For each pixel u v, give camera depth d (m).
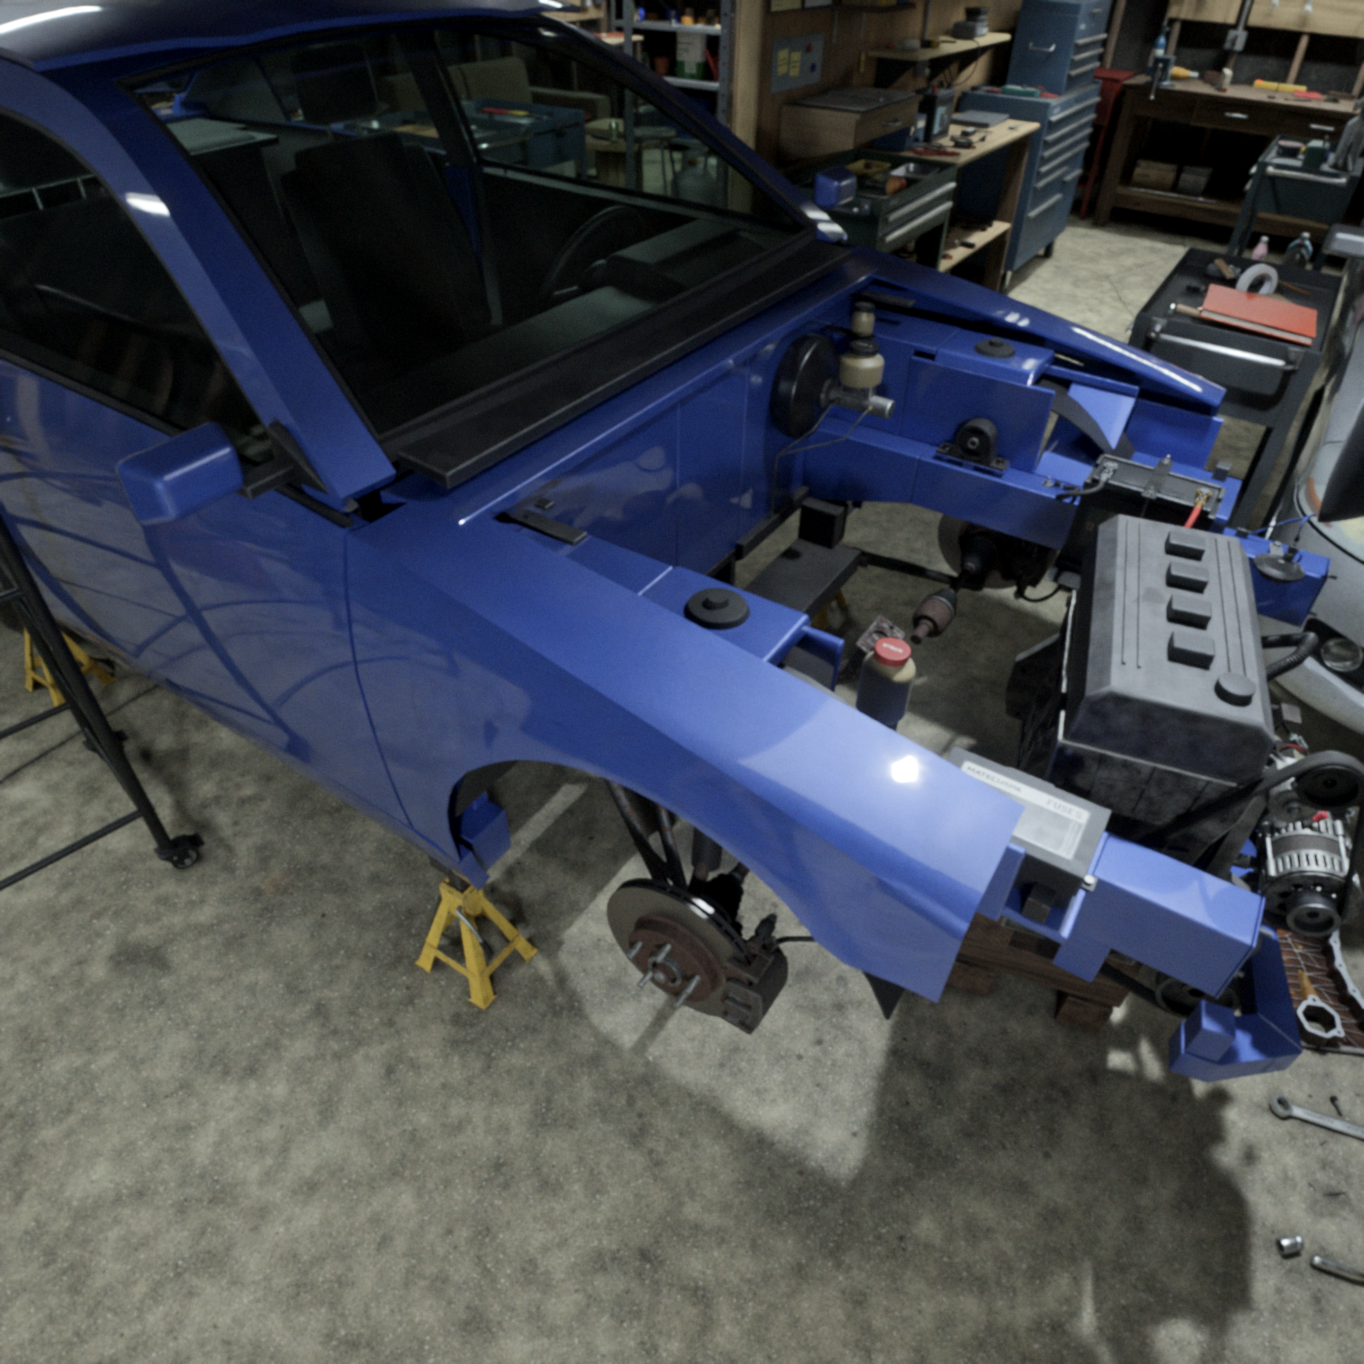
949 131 4.364
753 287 1.897
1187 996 1.466
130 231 2.017
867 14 3.665
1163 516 1.695
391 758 1.445
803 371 1.919
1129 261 5.842
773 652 1.191
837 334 2.108
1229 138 6.323
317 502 1.255
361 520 1.263
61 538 1.738
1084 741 1.274
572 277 2.713
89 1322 1.427
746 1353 1.421
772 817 1.014
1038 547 2.300
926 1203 1.593
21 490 1.720
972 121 4.446
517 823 2.239
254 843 2.178
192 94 3.052
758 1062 1.789
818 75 3.523
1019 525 2.035
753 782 1.017
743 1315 1.461
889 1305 1.473
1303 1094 1.740
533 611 1.157
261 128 3.130
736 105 3.296
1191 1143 1.671
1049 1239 1.548
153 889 2.072
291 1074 1.753
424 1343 1.423
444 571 1.193
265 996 1.877
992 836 1.000
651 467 1.668
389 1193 1.594
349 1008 1.861
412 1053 1.791
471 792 1.476
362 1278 1.491
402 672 1.276
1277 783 1.158
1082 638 1.387
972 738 2.484
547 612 1.158
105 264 1.987
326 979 1.910
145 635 1.786
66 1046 1.782
